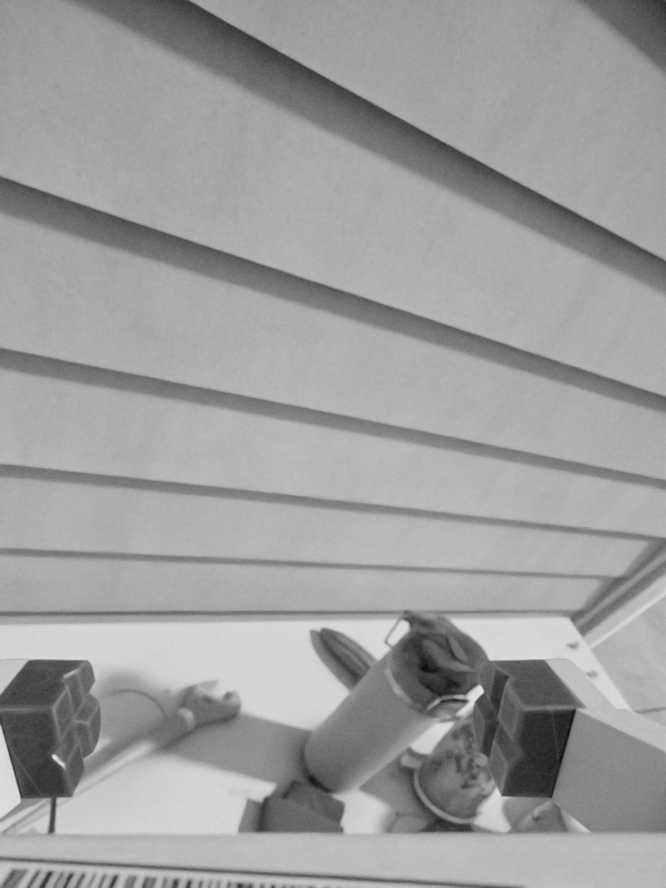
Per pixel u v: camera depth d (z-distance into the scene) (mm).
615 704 949
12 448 500
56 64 321
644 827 76
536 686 87
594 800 82
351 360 535
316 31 337
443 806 638
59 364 461
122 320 441
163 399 514
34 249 389
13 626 608
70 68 324
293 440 596
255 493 649
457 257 481
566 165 443
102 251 403
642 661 2497
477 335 561
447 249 473
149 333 455
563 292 543
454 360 574
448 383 593
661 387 689
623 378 656
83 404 492
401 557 831
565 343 589
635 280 561
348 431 612
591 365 624
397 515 759
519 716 83
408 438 648
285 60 352
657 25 396
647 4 385
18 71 318
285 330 491
